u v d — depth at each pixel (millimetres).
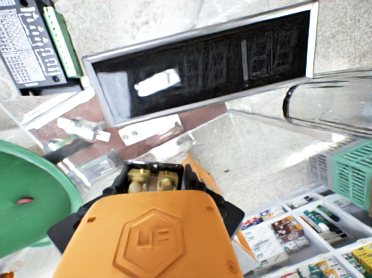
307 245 1247
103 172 670
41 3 134
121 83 157
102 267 64
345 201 1295
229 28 145
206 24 934
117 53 144
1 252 179
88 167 654
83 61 144
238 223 112
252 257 637
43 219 205
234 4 907
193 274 63
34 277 1730
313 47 155
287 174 1456
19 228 183
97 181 1306
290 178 1479
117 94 161
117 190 140
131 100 164
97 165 654
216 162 1334
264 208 1540
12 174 186
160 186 167
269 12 141
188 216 92
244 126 1222
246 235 1385
